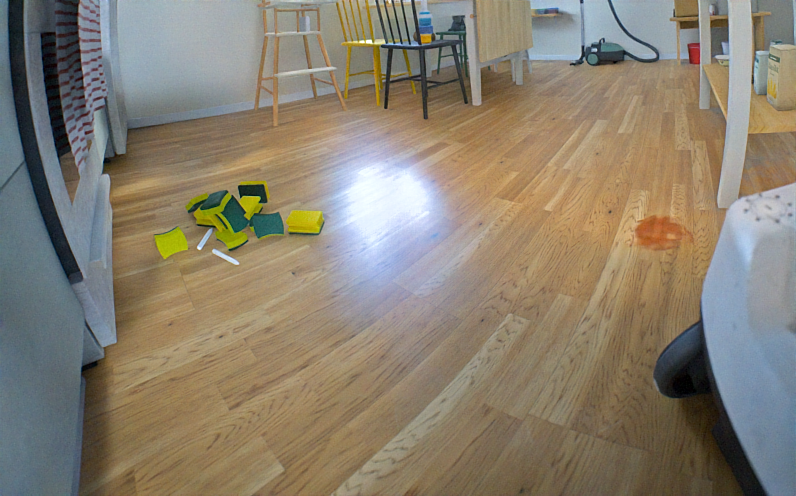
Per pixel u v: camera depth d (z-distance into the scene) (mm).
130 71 1275
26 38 188
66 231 175
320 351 344
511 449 181
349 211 868
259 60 2060
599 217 785
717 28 2854
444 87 2733
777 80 720
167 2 1526
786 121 626
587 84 2471
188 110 1569
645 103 1795
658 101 1793
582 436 187
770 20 2530
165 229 556
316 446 155
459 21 3289
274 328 370
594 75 2780
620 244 649
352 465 139
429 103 2225
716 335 173
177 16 1580
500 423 228
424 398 275
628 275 533
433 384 306
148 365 168
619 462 134
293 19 2330
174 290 363
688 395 197
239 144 1311
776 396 67
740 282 178
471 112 1972
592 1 3638
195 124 1495
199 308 348
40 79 220
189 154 1091
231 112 1817
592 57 3257
